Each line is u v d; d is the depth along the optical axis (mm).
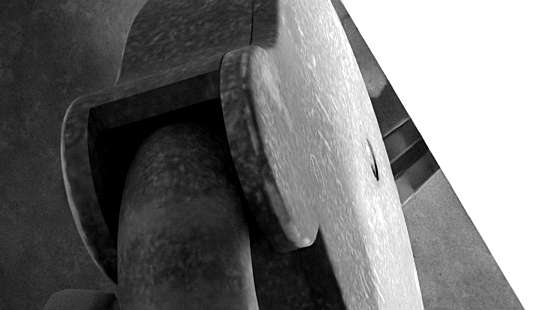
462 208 1388
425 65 448
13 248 1655
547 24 427
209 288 99
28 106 1590
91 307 112
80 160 110
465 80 443
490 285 1396
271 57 120
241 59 110
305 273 122
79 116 113
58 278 1637
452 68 444
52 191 1607
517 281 454
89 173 109
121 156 118
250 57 111
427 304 1433
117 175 116
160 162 107
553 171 438
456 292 1415
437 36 444
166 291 98
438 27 443
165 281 99
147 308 99
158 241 101
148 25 140
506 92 438
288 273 122
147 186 105
